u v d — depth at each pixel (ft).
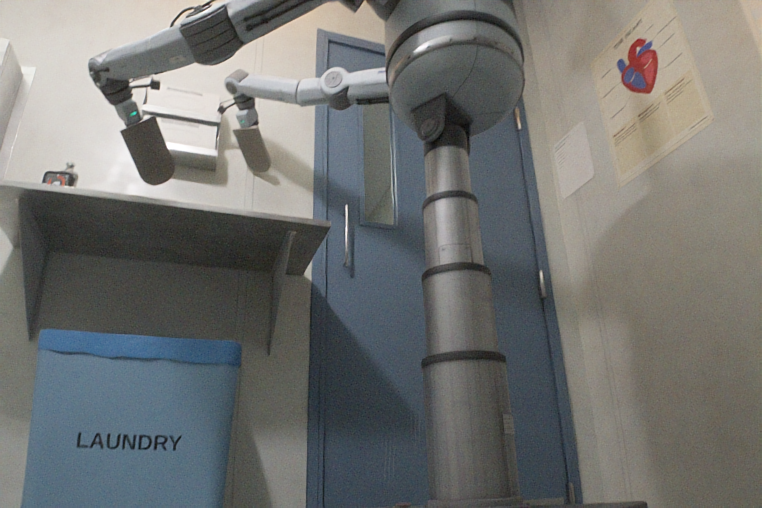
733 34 5.220
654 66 6.252
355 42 7.582
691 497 5.188
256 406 5.407
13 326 4.896
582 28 7.652
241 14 3.402
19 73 5.676
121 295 5.349
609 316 6.638
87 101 5.954
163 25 6.659
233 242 5.193
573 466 6.330
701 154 5.532
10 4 6.050
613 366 6.486
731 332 5.003
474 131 4.275
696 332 5.402
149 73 3.784
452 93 3.852
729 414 4.913
